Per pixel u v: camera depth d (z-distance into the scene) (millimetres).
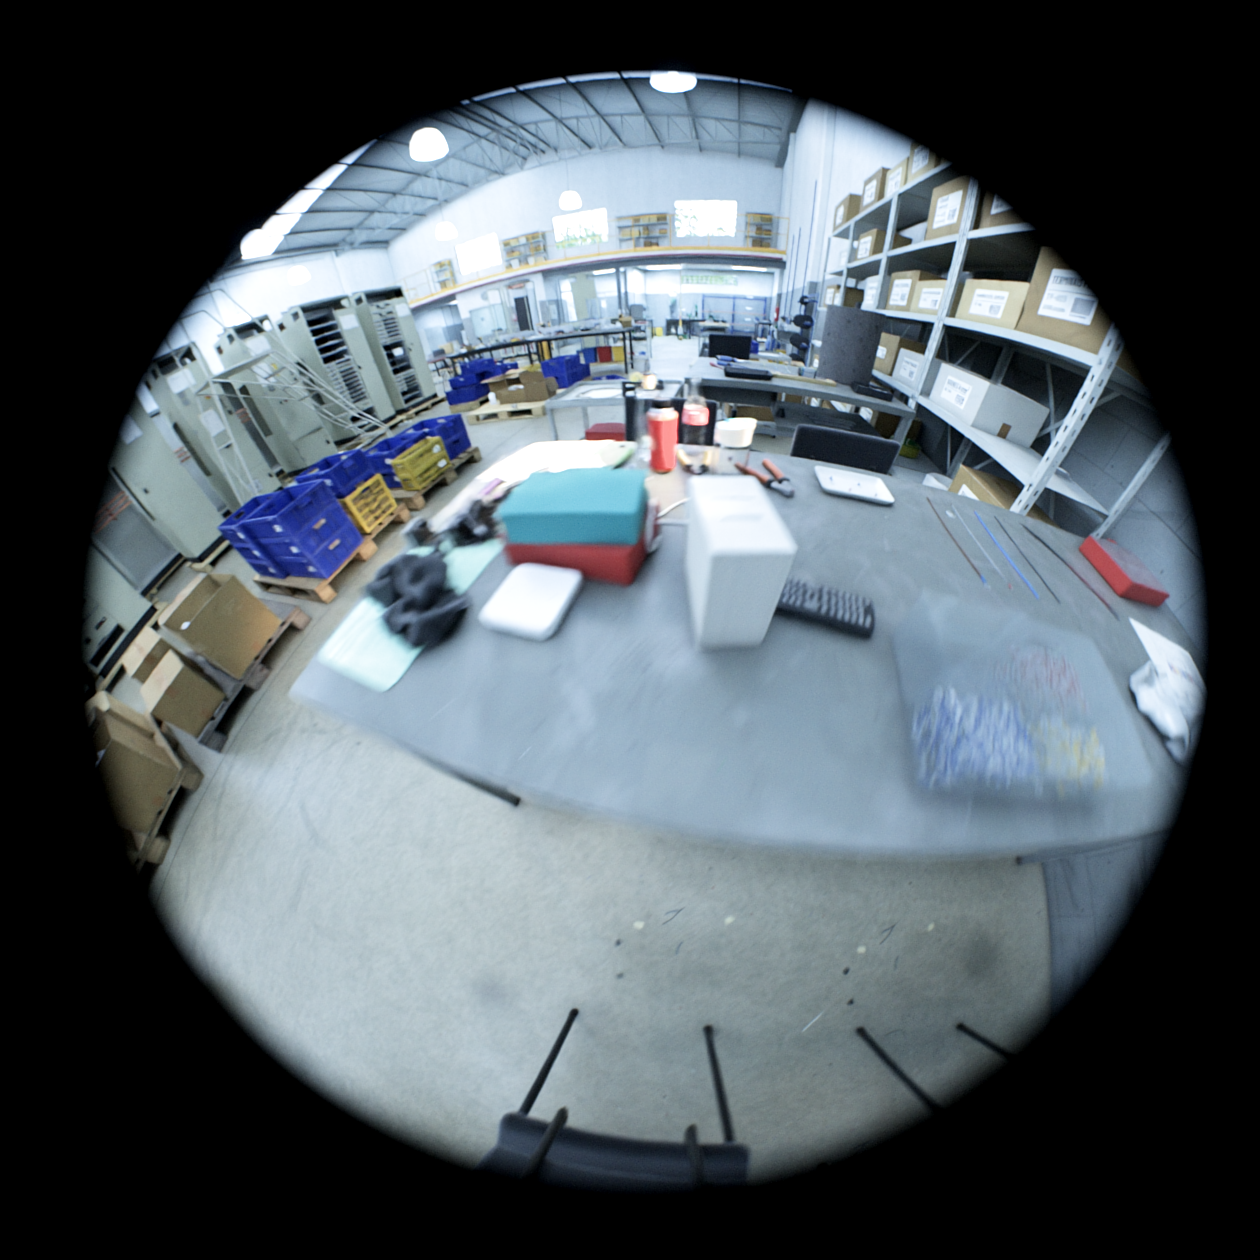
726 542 270
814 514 537
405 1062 476
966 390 853
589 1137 239
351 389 3653
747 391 1434
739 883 854
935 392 1056
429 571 421
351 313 3081
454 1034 561
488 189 7058
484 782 821
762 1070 505
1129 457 480
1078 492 593
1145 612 366
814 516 533
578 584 425
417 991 628
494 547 506
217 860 745
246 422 3297
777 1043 551
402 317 3943
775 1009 614
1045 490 893
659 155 5959
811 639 370
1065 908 522
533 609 391
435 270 9609
